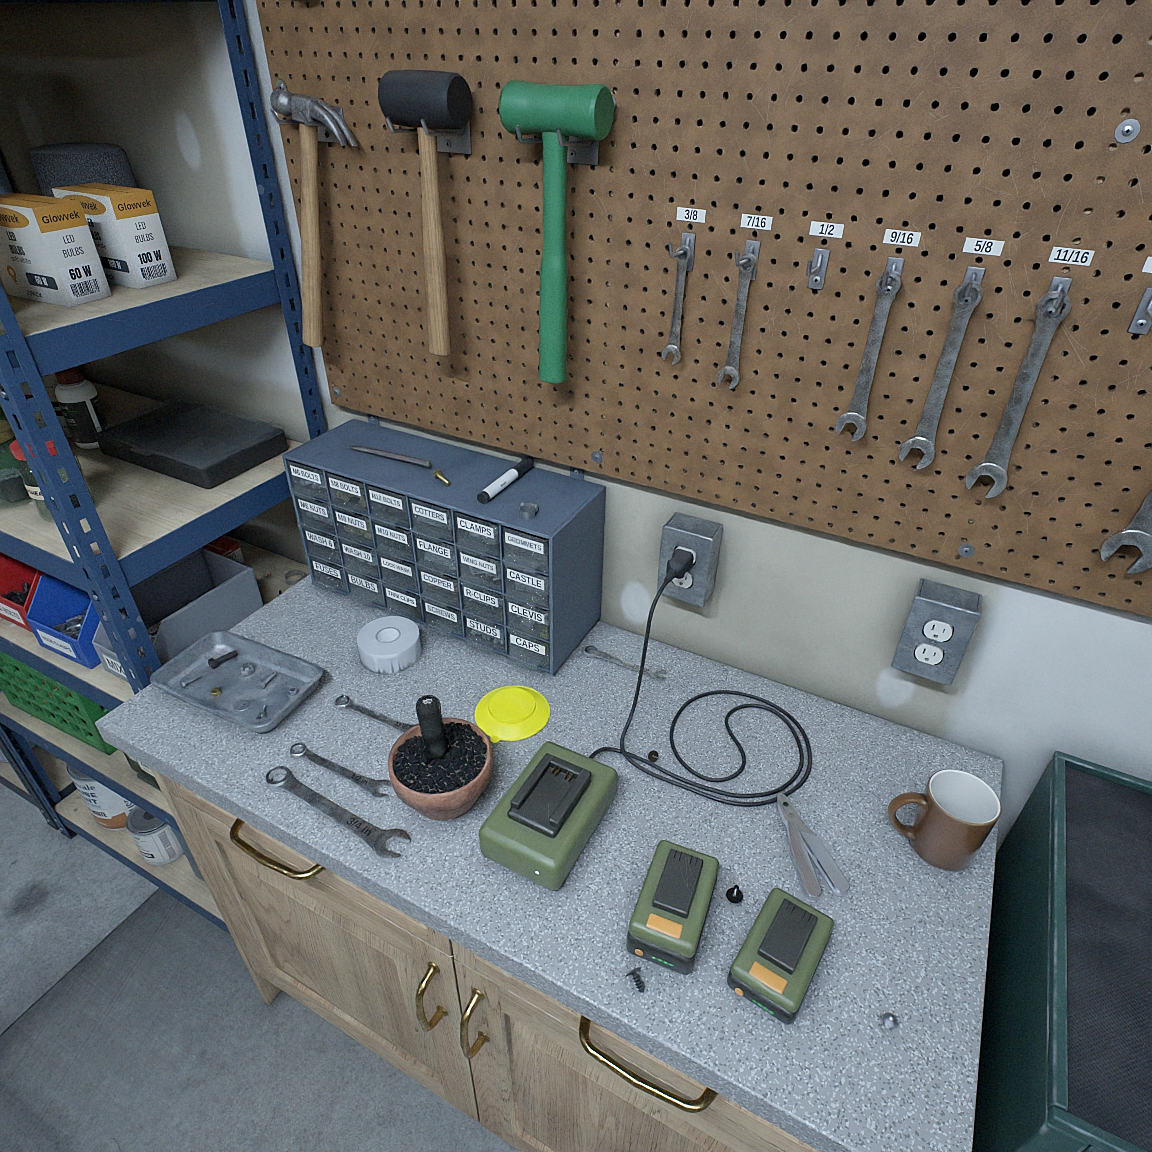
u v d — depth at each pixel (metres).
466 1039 0.993
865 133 0.723
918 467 0.835
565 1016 0.904
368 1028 1.362
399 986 1.141
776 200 0.790
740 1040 0.732
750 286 0.848
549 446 1.102
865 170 0.738
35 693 1.557
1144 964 0.741
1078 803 0.900
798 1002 0.728
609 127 0.806
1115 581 0.824
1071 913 0.784
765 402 0.910
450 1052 1.184
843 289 0.803
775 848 0.909
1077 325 0.721
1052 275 0.710
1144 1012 0.704
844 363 0.842
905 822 0.943
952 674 0.951
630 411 1.006
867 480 0.899
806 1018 0.750
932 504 0.876
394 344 1.143
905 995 0.770
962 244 0.732
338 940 1.167
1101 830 0.869
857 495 0.916
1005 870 1.007
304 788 0.962
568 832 0.860
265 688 1.114
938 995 0.770
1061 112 0.648
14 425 0.911
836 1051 0.726
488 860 0.890
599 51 0.797
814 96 0.727
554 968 0.787
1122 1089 0.651
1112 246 0.678
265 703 1.089
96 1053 1.527
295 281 1.187
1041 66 0.639
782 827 0.934
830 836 0.925
